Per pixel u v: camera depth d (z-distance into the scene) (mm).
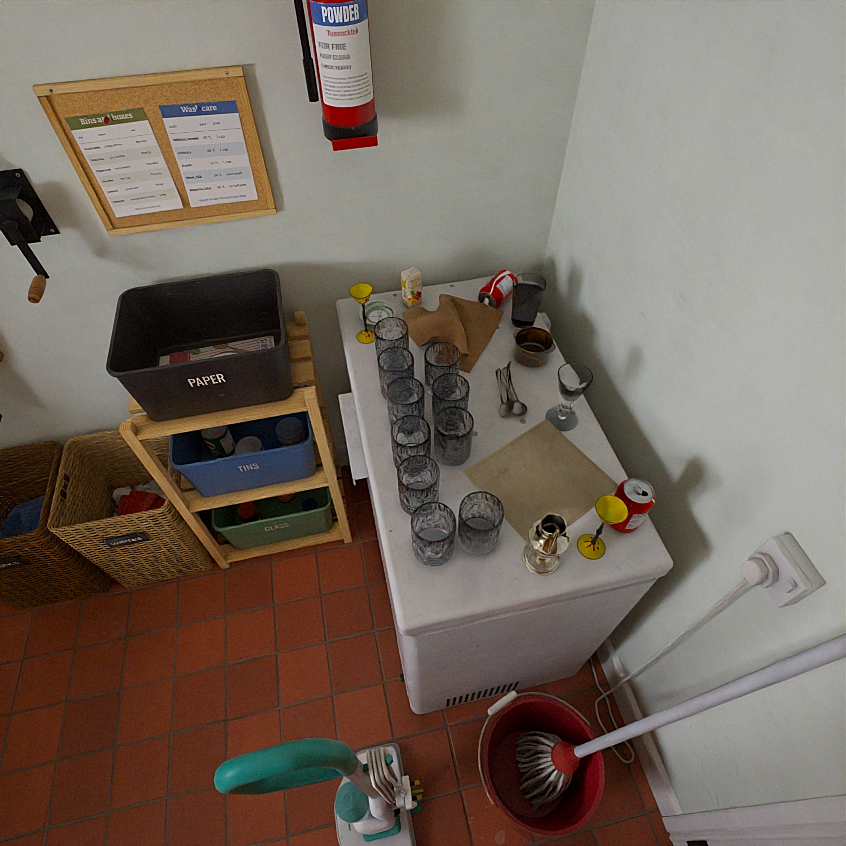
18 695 1660
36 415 1629
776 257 781
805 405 778
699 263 943
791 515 841
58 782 1522
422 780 1513
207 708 1631
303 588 1853
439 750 1557
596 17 1112
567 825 1271
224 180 1207
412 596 968
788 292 772
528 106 1239
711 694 896
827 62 656
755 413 877
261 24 1014
